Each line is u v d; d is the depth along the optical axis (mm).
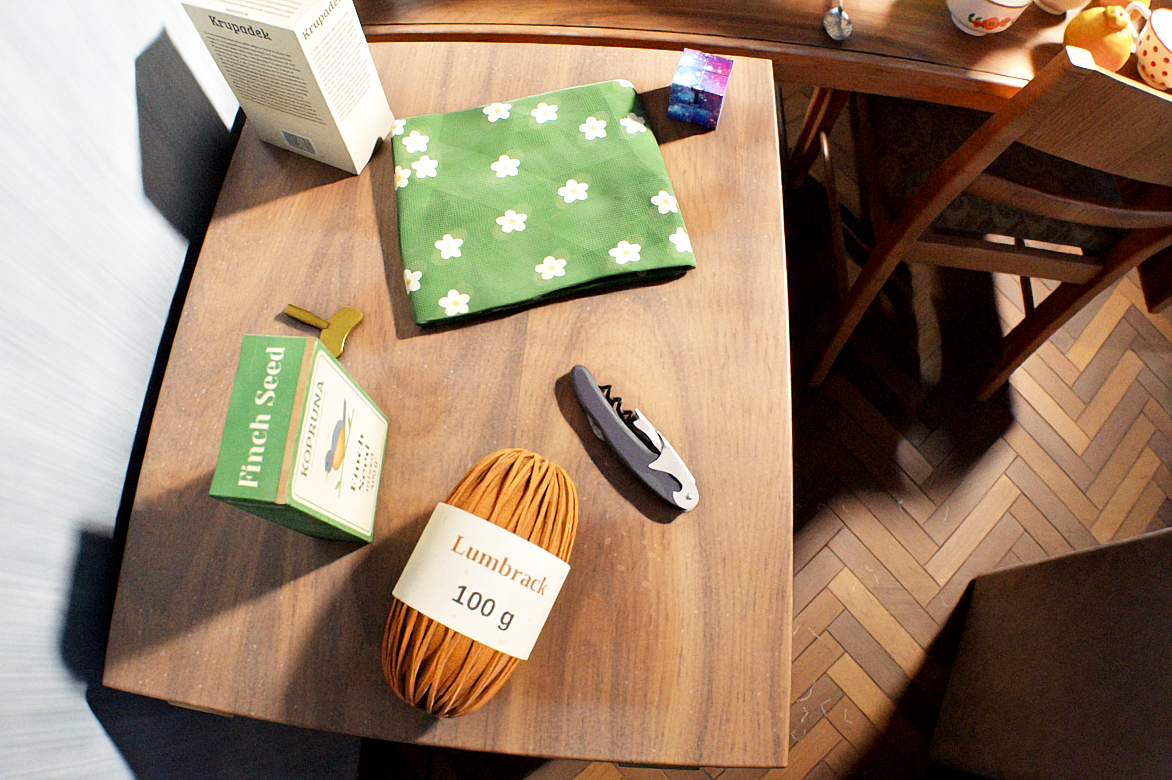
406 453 452
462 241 493
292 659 407
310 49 409
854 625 1151
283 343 331
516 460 381
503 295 476
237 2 397
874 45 617
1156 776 561
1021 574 1010
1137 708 636
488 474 376
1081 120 569
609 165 514
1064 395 1292
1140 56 599
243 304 489
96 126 398
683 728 395
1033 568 982
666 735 394
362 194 520
